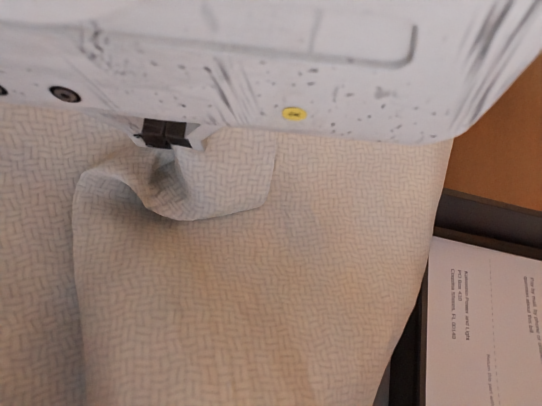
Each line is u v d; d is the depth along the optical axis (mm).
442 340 274
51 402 143
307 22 76
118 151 164
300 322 150
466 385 269
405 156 203
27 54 91
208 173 163
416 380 217
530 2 64
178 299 137
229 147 165
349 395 145
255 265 165
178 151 160
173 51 85
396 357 255
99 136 173
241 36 81
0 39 88
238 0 72
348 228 187
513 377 280
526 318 296
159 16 78
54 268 155
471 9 65
